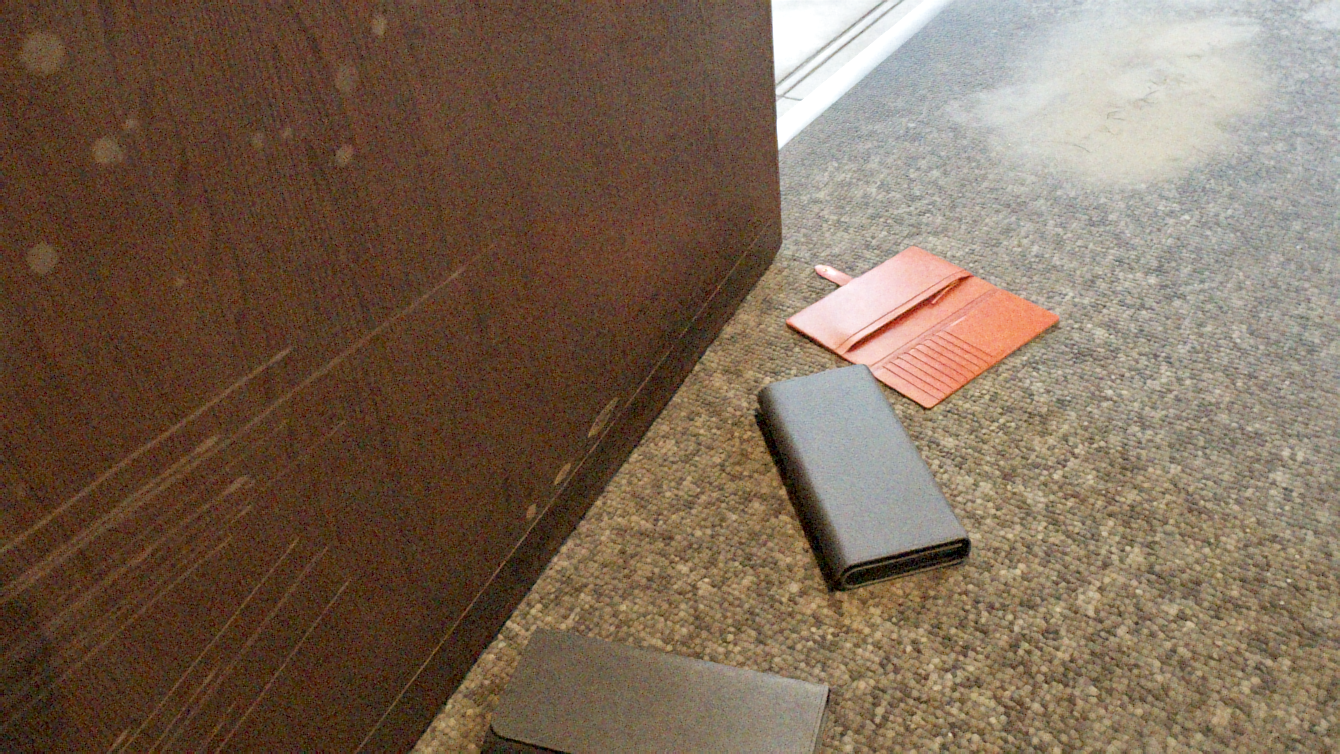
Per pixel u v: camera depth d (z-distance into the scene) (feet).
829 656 2.220
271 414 1.599
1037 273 3.194
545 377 2.282
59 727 1.386
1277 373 2.751
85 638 1.392
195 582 1.538
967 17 4.741
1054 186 3.566
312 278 1.614
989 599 2.292
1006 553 2.384
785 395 2.742
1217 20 4.454
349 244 1.668
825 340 3.018
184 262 1.403
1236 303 2.989
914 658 2.196
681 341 2.848
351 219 1.661
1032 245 3.311
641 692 2.101
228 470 1.548
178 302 1.408
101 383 1.332
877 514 2.395
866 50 4.555
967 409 2.762
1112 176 3.579
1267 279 3.060
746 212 3.082
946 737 2.052
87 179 1.257
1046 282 3.155
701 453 2.734
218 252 1.448
